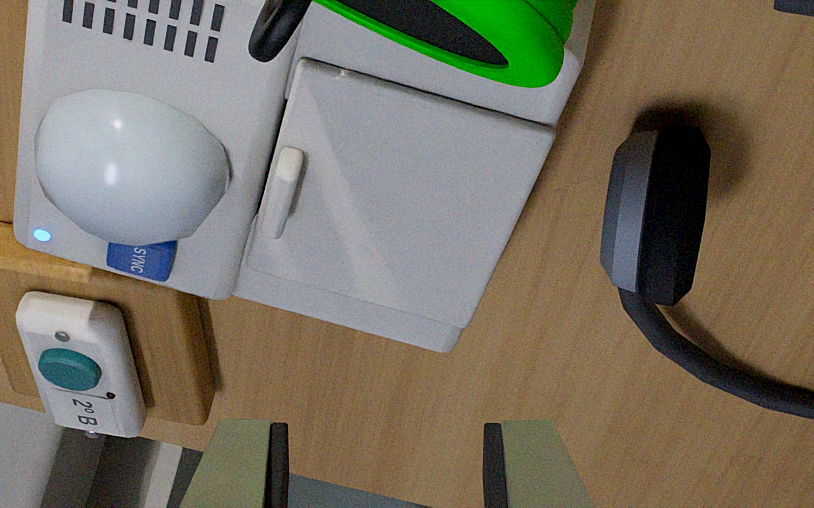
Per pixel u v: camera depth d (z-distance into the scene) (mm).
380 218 568
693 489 748
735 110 565
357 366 722
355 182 556
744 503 749
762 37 538
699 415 704
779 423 698
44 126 550
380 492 799
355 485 799
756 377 676
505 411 728
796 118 562
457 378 715
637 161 554
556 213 622
